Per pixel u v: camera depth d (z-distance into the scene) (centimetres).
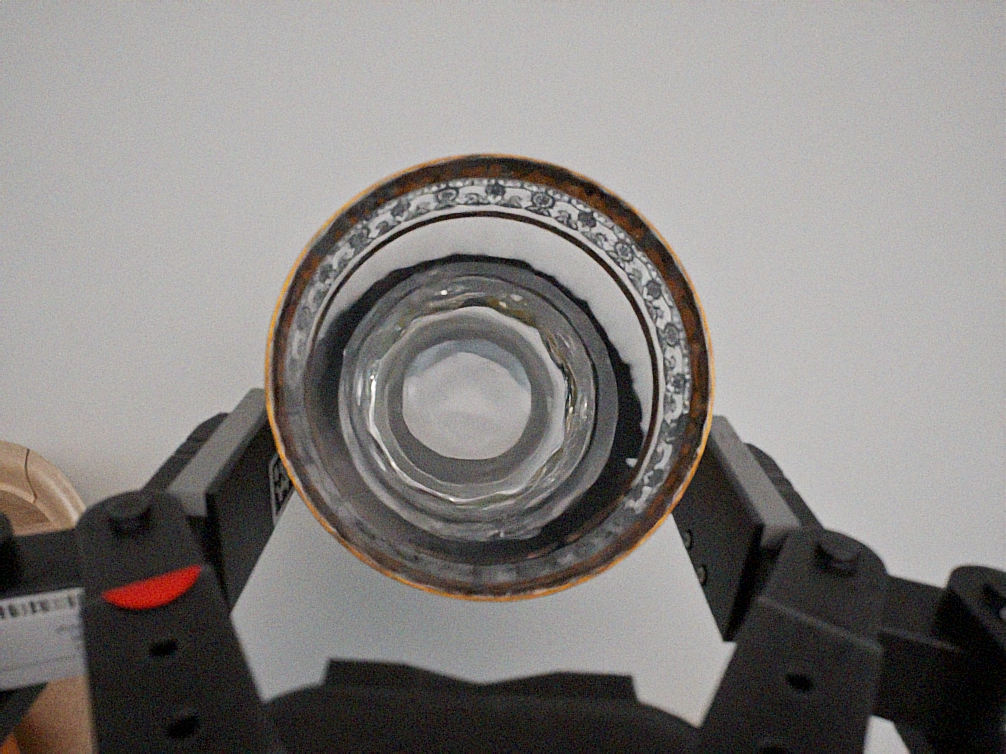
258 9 21.6
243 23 21.5
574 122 22.1
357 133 21.3
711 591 10.5
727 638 9.9
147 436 19.4
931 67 23.7
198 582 6.5
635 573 20.2
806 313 21.9
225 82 21.2
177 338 19.9
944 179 23.1
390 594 19.4
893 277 22.3
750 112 22.7
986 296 22.6
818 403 21.5
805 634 6.4
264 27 21.5
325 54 21.6
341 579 19.4
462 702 6.1
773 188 22.4
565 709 6.1
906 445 21.6
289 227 20.7
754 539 9.2
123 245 20.1
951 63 23.8
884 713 8.3
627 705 6.3
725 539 10.1
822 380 21.6
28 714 18.1
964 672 7.7
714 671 20.0
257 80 21.3
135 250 20.2
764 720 5.4
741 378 21.4
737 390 21.3
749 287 21.8
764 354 21.5
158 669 5.5
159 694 5.3
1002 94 23.8
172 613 6.1
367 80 21.6
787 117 22.8
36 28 20.8
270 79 21.3
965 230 22.9
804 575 8.0
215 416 11.8
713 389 11.2
